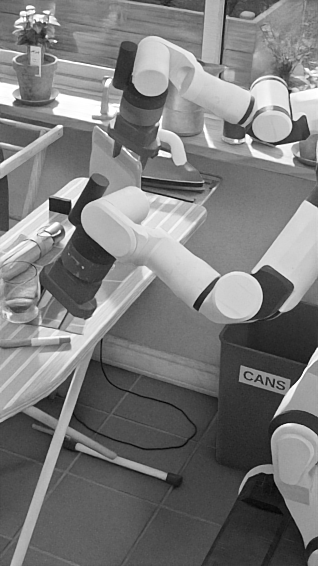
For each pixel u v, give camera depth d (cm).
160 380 309.7
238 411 261.3
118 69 176.8
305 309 270.0
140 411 295.1
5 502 257.0
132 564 239.9
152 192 233.0
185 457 277.3
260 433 262.1
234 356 251.7
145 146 187.5
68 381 306.7
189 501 261.2
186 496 262.9
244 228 271.0
